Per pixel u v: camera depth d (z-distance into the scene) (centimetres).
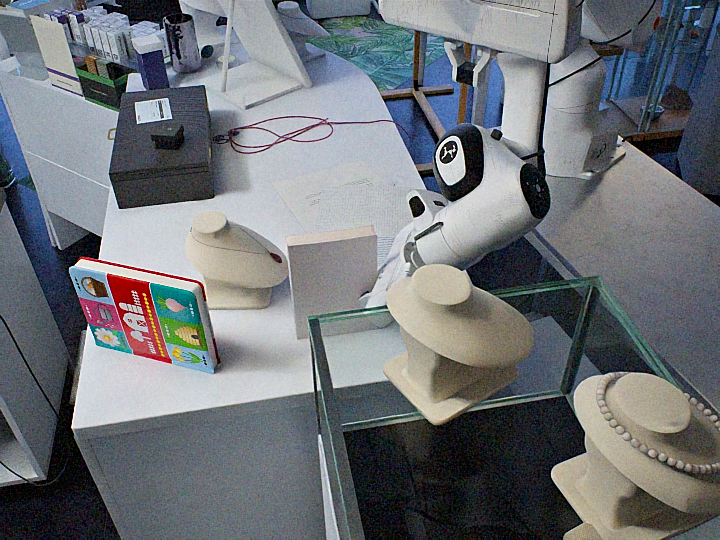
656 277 120.1
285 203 137.3
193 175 134.8
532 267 260.6
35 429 179.3
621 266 122.5
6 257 175.1
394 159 149.6
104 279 95.8
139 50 168.9
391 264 100.8
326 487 92.4
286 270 113.7
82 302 101.0
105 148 211.5
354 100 171.8
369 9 466.9
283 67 177.9
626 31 122.0
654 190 141.0
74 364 226.4
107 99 196.9
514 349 66.8
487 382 73.7
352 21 460.3
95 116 204.8
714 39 283.8
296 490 117.4
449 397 72.2
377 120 162.1
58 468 194.1
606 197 139.3
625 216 134.2
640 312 113.4
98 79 194.0
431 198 96.6
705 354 106.0
